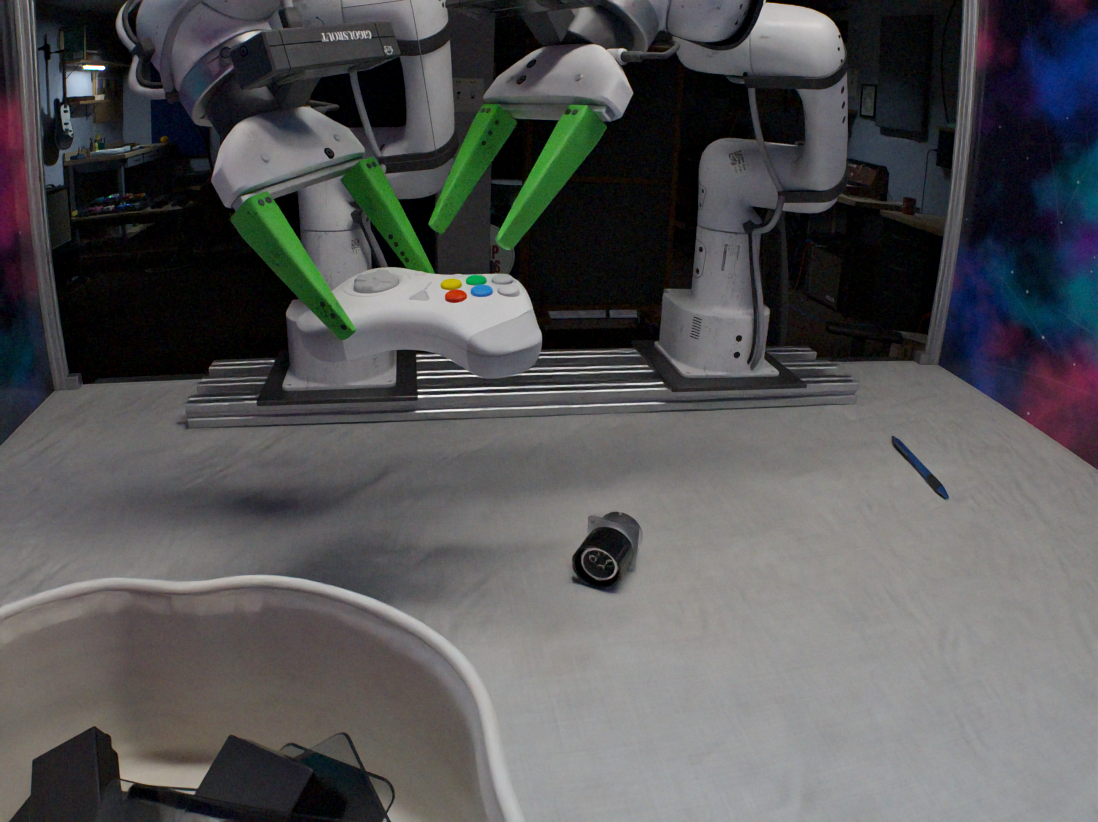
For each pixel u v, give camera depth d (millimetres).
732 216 866
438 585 575
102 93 6040
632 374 946
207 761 377
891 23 4350
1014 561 606
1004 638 507
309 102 514
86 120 5786
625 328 4188
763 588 582
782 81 682
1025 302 908
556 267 3916
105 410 848
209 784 273
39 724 320
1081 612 527
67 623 326
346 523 651
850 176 4841
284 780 273
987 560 610
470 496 705
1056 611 532
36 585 521
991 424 905
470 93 2372
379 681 351
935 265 3682
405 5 620
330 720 377
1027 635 507
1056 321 849
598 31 467
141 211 5306
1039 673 464
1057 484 746
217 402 808
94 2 5020
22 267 796
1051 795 360
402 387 851
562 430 848
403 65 681
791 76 675
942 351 1110
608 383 901
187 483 698
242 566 580
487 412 867
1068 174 794
